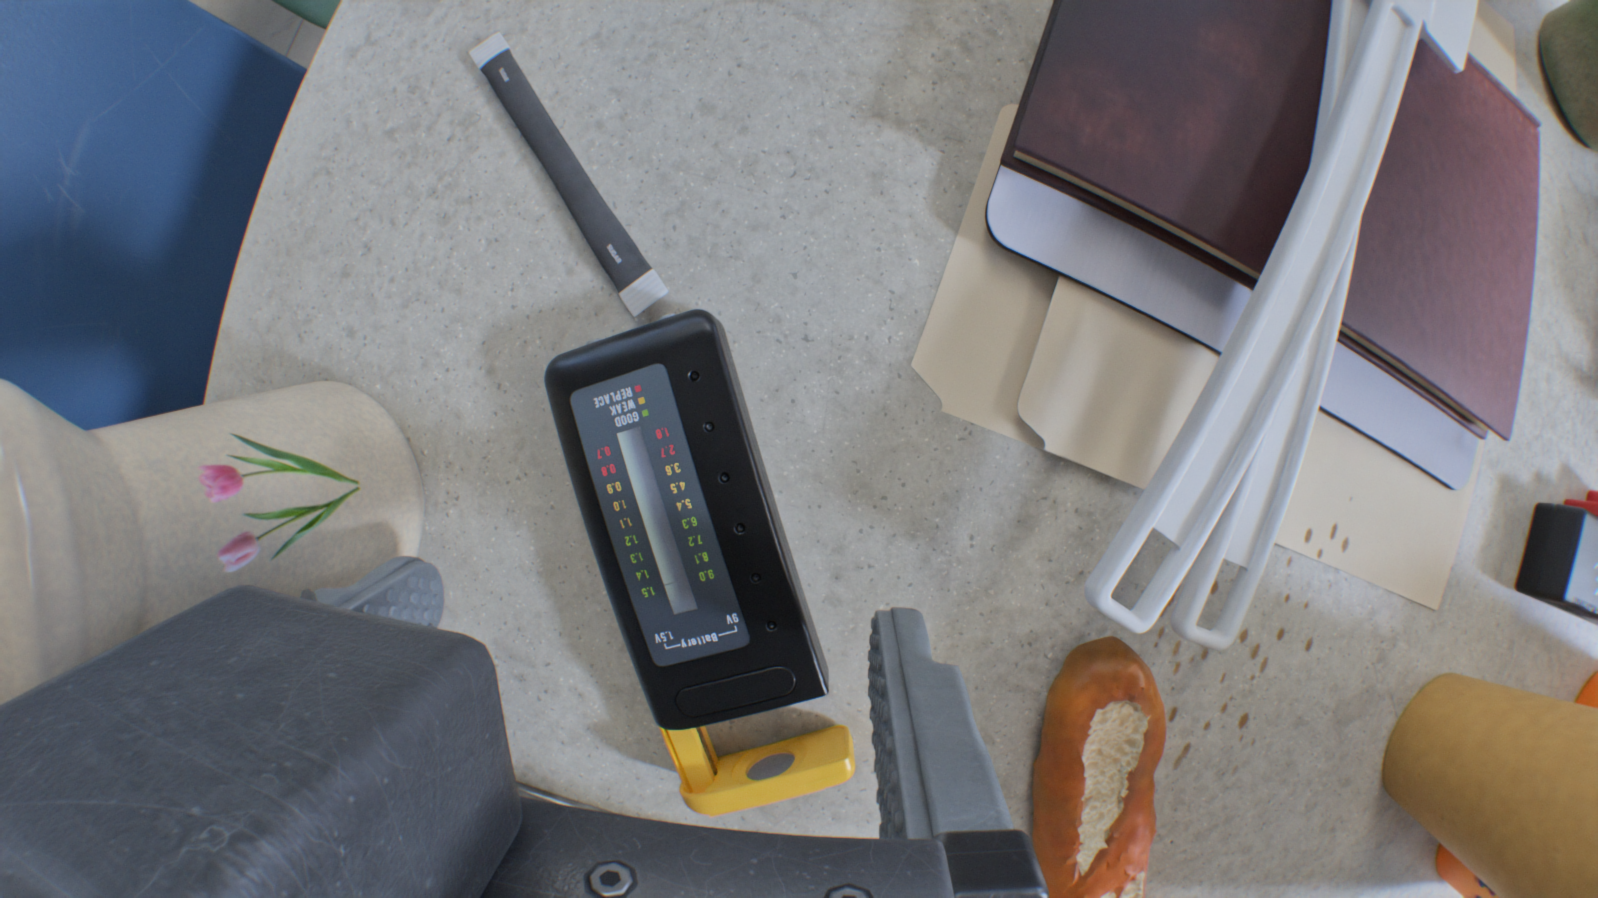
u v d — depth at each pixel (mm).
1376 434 169
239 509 101
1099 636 174
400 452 154
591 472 152
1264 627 175
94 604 61
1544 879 93
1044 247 163
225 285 315
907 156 171
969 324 172
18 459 52
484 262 170
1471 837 124
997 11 170
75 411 229
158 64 216
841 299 172
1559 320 175
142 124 222
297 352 170
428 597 133
